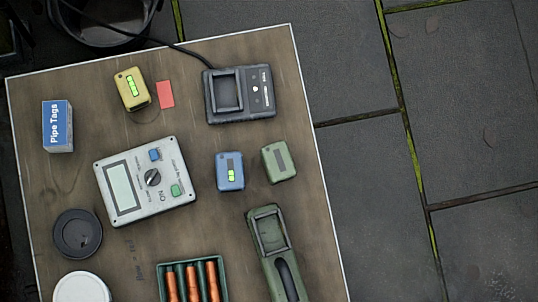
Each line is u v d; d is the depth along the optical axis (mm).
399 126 2635
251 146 1783
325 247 1758
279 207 1765
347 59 2660
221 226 1751
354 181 2598
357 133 2623
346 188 2592
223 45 1815
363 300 2539
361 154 2613
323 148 2608
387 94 2650
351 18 2683
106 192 1679
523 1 2734
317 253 1755
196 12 2654
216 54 1810
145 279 1723
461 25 2706
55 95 1773
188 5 2656
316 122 2621
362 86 2649
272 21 2665
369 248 2567
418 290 2555
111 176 1683
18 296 2472
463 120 2654
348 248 2563
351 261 2557
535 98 2682
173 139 1706
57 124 1694
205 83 1768
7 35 2424
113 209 1674
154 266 1728
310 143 1792
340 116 2628
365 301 2539
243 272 1738
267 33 1825
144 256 1730
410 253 2572
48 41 2608
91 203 1741
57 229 1705
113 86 1784
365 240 2570
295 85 1810
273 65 1814
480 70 2685
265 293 1734
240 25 2656
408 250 2573
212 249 1742
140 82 1710
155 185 1684
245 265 1741
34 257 1716
